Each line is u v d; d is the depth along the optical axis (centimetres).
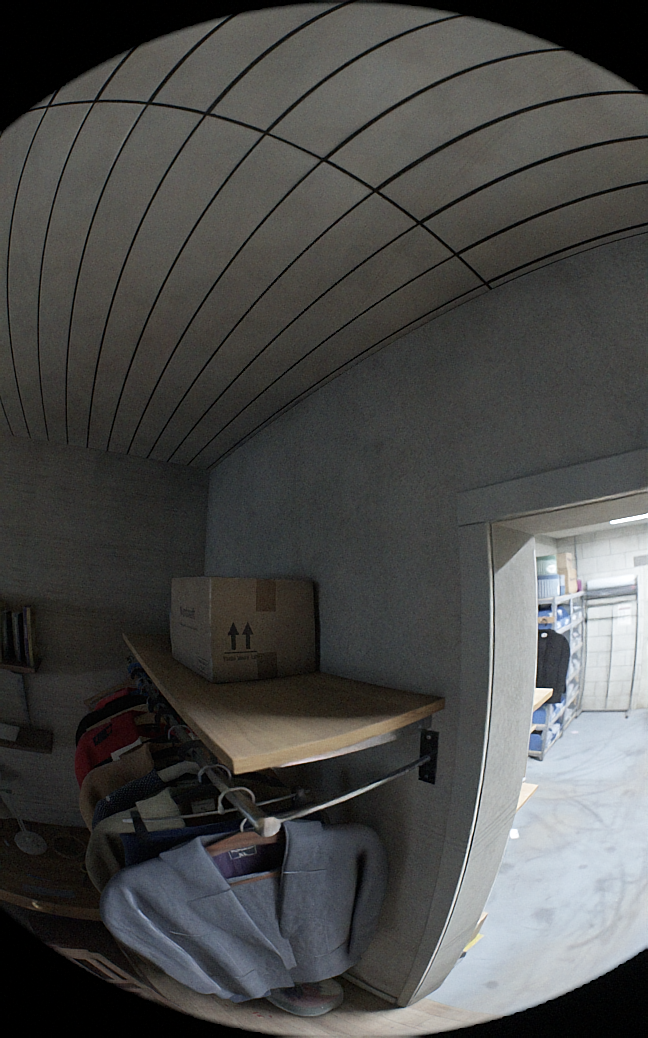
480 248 45.9
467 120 19.6
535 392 49.6
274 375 89.2
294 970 24.0
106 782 47.9
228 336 71.5
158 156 22.4
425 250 48.2
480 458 57.0
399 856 52.6
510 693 53.0
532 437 49.8
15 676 82.4
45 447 107.1
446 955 32.8
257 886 32.2
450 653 56.4
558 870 101.1
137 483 135.5
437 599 60.2
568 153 19.6
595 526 378.2
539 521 53.4
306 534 92.4
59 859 43.6
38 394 75.7
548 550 436.2
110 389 84.2
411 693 59.7
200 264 48.5
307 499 94.0
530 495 48.2
